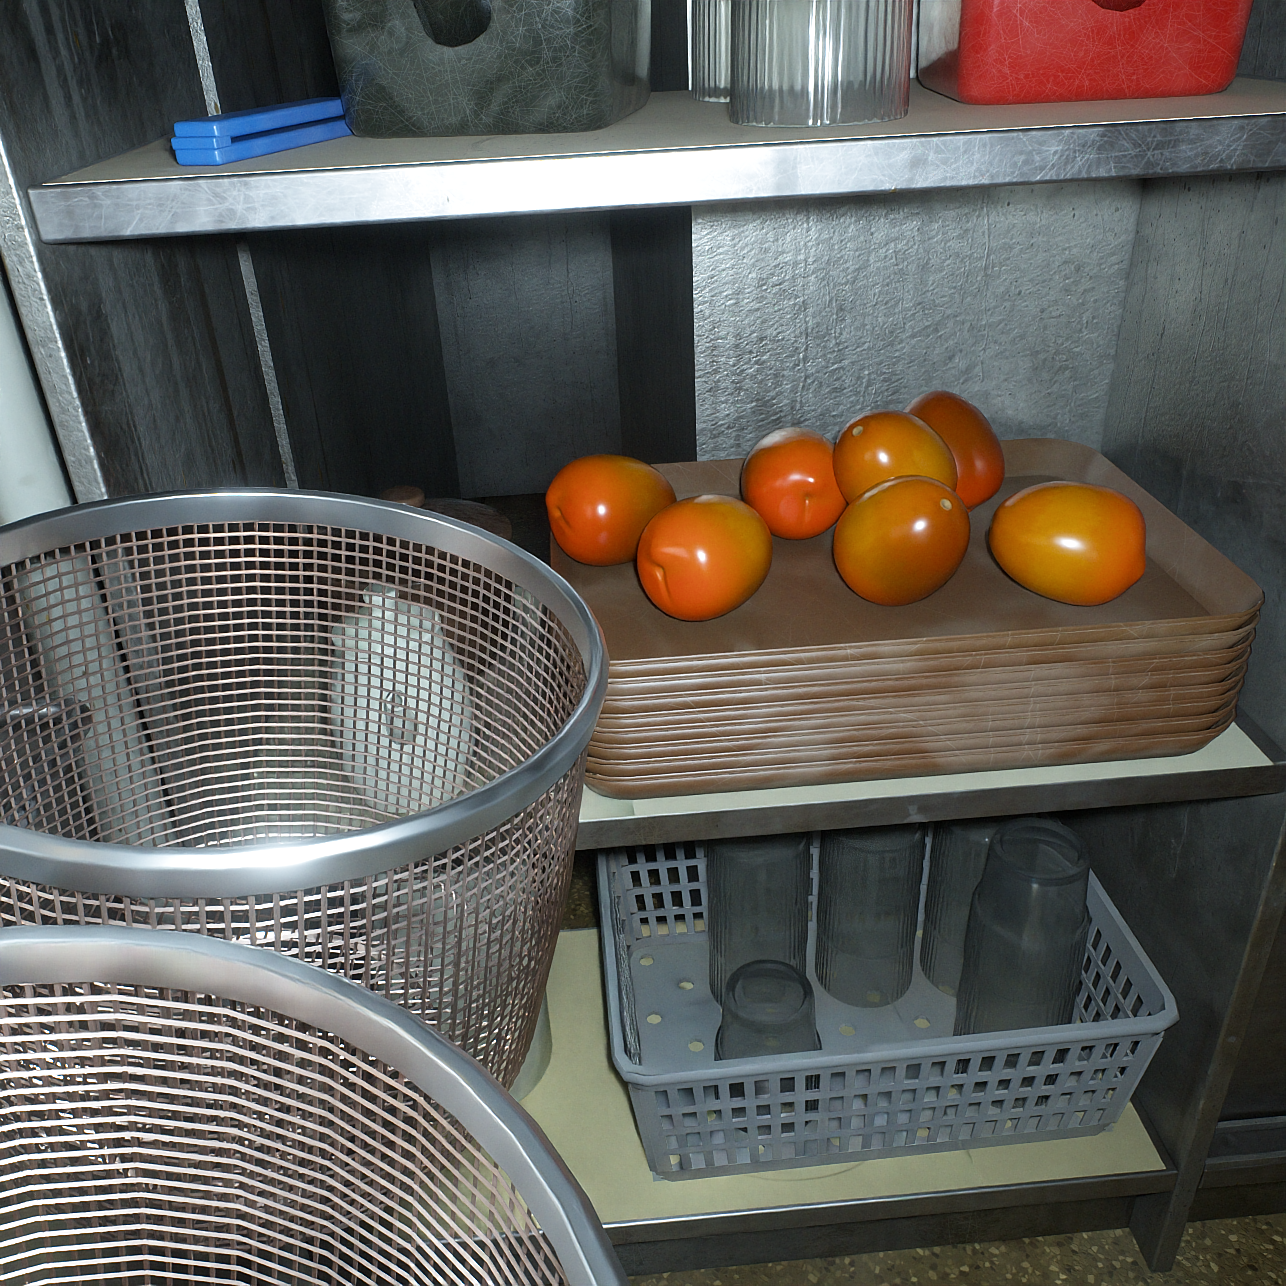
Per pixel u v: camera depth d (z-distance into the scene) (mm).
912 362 651
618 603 546
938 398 588
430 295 1414
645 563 509
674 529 495
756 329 636
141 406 447
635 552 564
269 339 644
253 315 634
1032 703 489
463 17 390
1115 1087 646
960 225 616
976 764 507
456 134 426
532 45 403
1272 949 607
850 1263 717
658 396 943
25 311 376
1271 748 524
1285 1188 717
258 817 513
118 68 450
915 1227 710
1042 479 655
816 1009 762
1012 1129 677
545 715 296
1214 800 586
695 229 607
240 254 618
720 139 382
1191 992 624
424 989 214
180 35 528
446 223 1636
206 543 512
